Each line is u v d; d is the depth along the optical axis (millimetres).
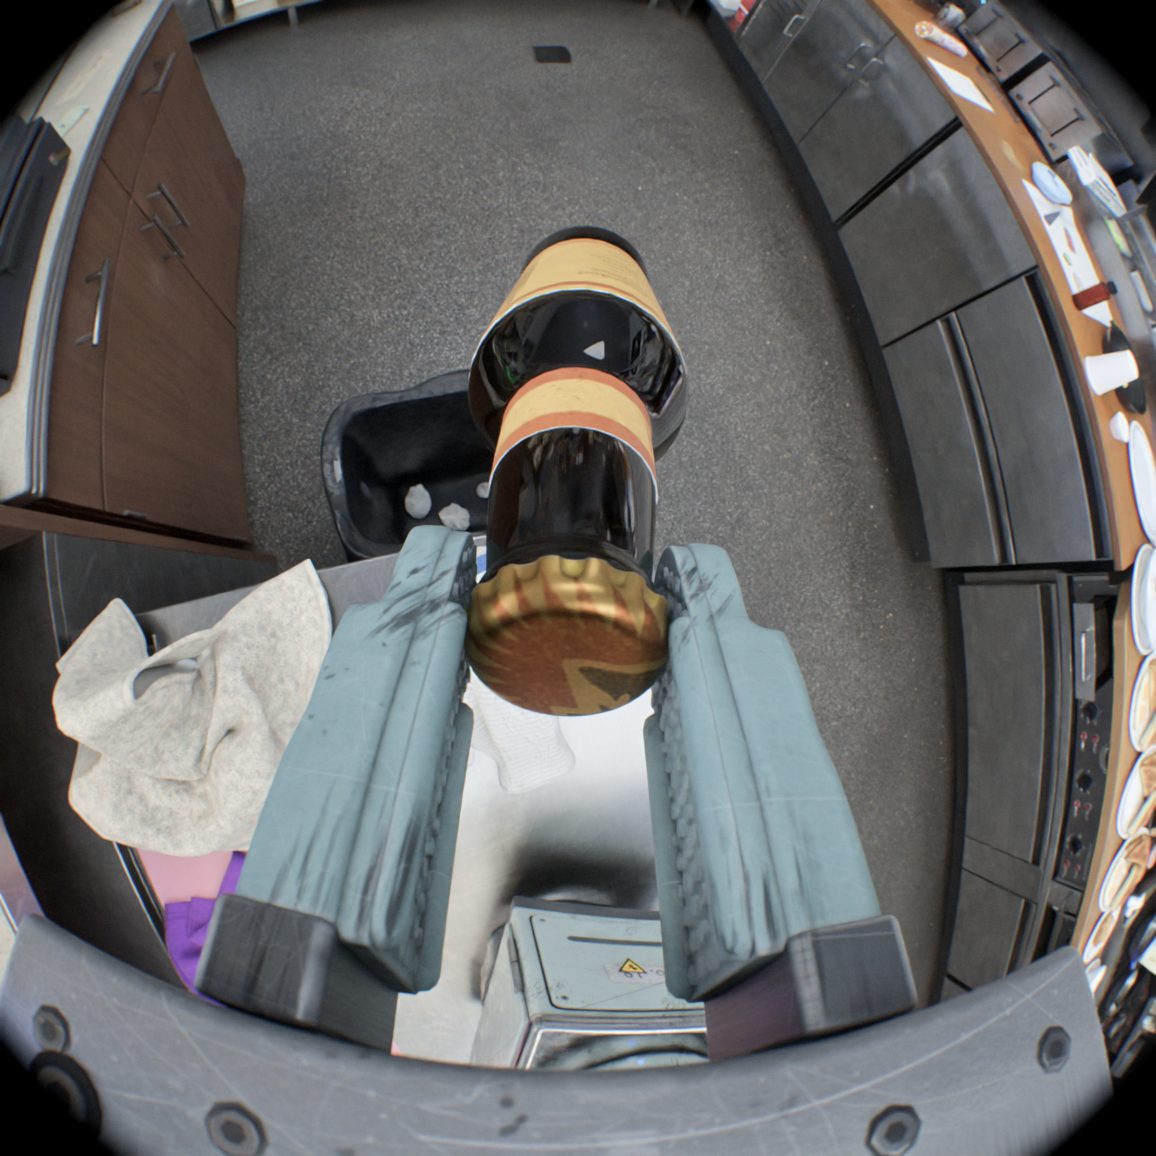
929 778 1675
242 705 399
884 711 1621
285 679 457
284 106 1222
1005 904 1289
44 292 355
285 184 1241
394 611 72
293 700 456
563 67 1432
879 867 1629
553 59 1425
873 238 1257
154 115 526
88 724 255
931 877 1695
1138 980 841
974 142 751
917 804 1663
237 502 1090
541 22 1417
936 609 1677
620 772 524
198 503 880
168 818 363
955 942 1525
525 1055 263
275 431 1257
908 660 1645
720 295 1520
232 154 978
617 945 386
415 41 1314
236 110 1179
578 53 1446
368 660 64
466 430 1083
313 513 1280
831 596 1575
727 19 1355
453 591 80
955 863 1696
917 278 1162
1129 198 745
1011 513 1087
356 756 53
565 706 86
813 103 1201
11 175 237
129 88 407
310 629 458
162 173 627
